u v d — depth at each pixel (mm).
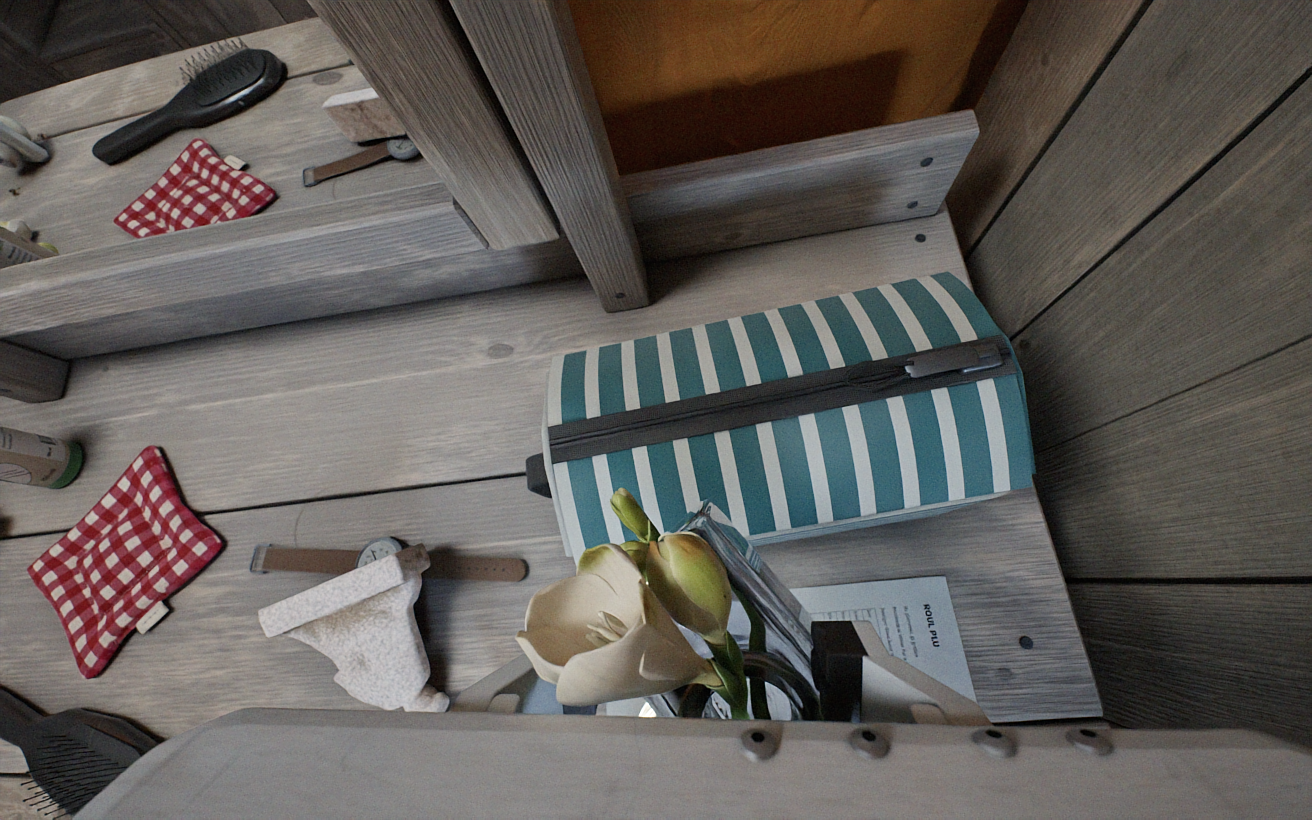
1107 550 374
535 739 93
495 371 462
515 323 473
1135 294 320
